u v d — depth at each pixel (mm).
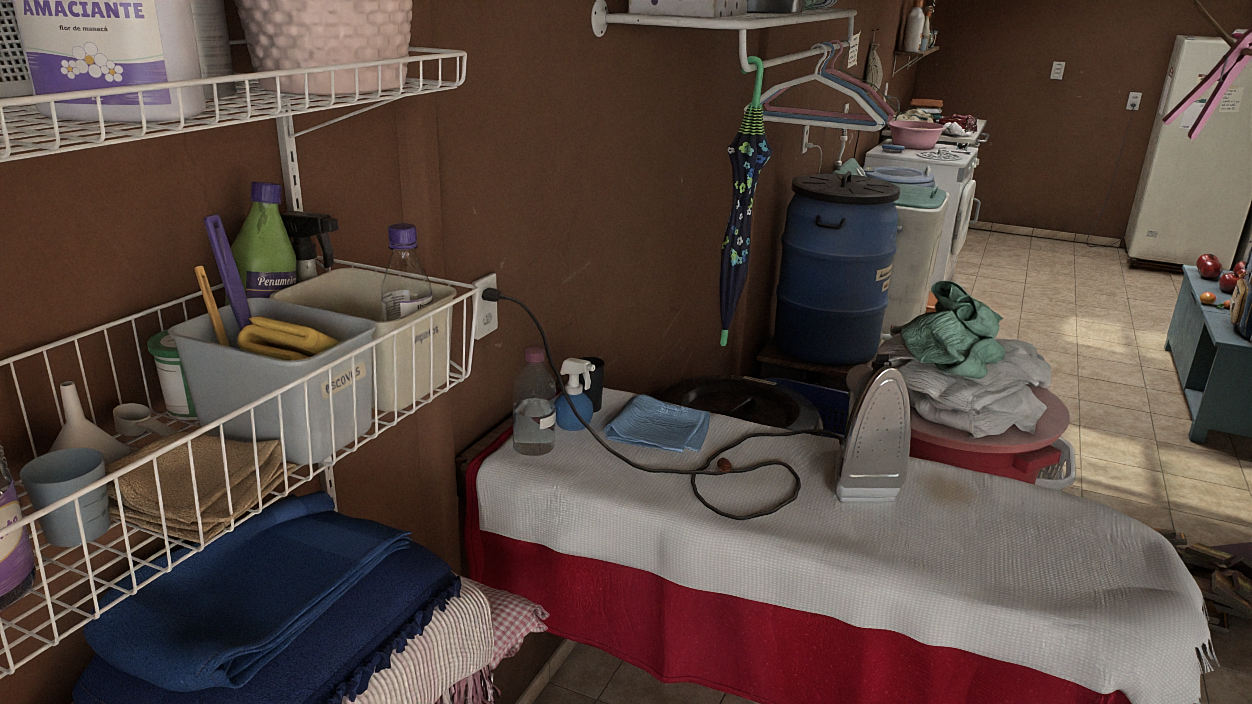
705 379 2778
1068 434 3839
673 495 1613
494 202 1712
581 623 1728
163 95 728
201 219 1105
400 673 1091
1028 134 6640
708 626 1613
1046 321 5133
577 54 1900
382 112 1371
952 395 2254
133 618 984
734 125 2978
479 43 1568
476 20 1547
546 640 2352
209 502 855
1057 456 2312
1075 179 6616
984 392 2249
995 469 2307
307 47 890
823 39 3891
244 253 1092
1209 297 4030
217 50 864
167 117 736
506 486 1661
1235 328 3785
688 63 2493
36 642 1010
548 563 1702
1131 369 4521
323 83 910
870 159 5217
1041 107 6543
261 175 1178
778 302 3762
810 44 3700
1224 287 4214
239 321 1040
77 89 714
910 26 5591
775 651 1557
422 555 1222
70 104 719
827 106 4218
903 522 1558
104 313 1009
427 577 1175
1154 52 6142
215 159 1107
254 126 1152
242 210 1160
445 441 1659
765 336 3958
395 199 1440
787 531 1518
